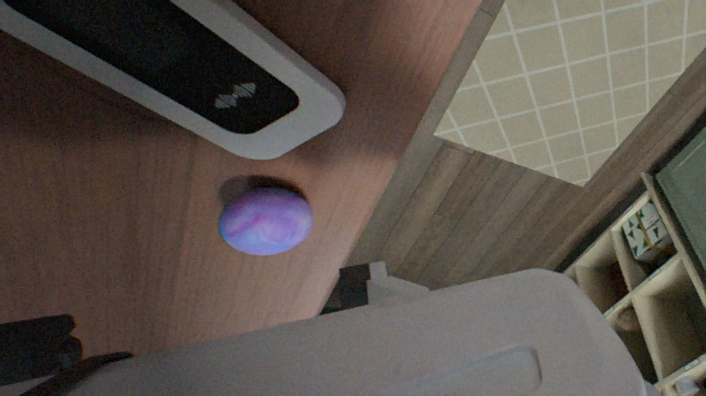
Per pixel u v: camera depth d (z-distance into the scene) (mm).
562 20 1065
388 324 94
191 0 123
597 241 1743
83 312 218
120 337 241
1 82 134
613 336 100
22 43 128
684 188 1413
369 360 82
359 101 175
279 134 163
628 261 1606
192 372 74
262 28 139
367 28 154
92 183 167
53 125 147
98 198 173
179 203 186
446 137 1234
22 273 189
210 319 252
